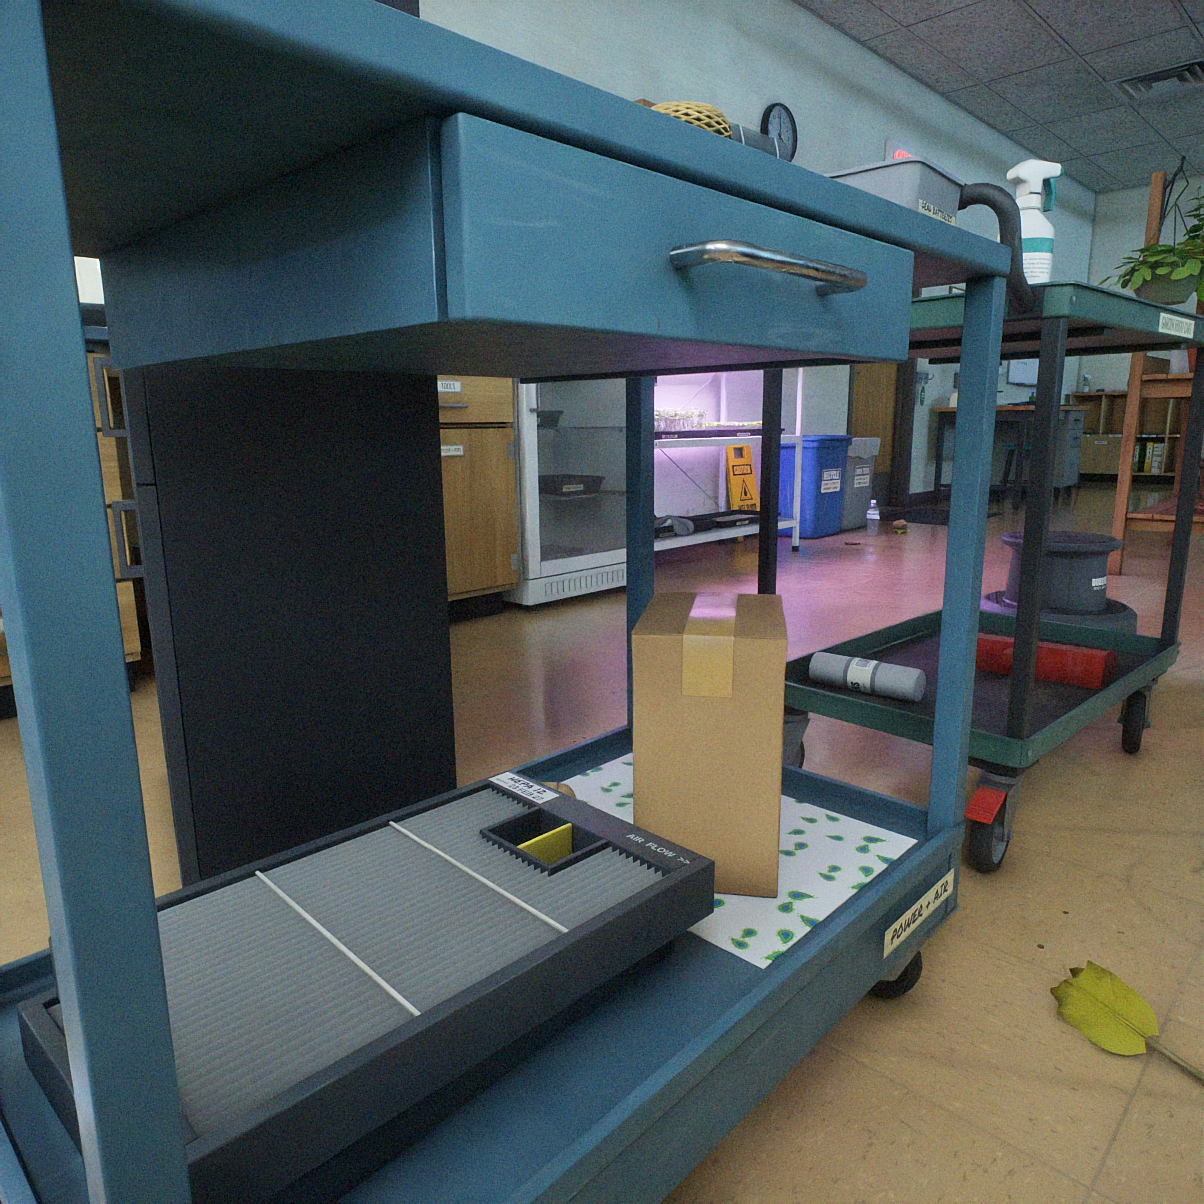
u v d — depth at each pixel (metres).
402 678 1.043
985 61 5.582
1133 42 5.334
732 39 4.414
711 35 4.294
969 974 1.055
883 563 4.066
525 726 1.932
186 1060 0.523
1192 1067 0.883
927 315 1.223
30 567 0.283
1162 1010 0.989
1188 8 4.911
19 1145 0.577
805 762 1.711
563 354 0.675
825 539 4.907
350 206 0.437
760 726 0.823
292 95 0.363
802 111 4.945
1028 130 6.931
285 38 0.317
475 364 0.777
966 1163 0.789
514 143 0.394
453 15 3.231
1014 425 7.271
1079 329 1.250
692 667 0.822
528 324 0.415
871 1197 0.755
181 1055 0.529
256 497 0.928
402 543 1.015
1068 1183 0.768
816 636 2.707
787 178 0.557
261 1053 0.529
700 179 0.499
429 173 0.390
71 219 0.575
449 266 0.392
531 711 2.032
